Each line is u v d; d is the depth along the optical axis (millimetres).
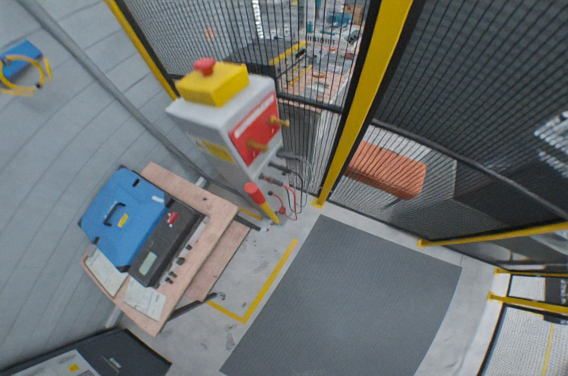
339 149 709
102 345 721
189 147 1224
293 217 1532
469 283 1174
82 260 630
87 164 618
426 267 1283
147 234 565
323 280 1293
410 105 423
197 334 1082
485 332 937
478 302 1080
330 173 933
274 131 483
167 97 857
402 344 1000
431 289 1193
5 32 181
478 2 150
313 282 1289
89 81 467
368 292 1231
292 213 1543
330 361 979
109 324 908
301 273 1324
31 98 318
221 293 1217
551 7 100
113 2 336
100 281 588
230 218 740
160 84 773
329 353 1013
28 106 320
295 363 980
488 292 1107
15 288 373
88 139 579
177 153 1088
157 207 600
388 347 1000
